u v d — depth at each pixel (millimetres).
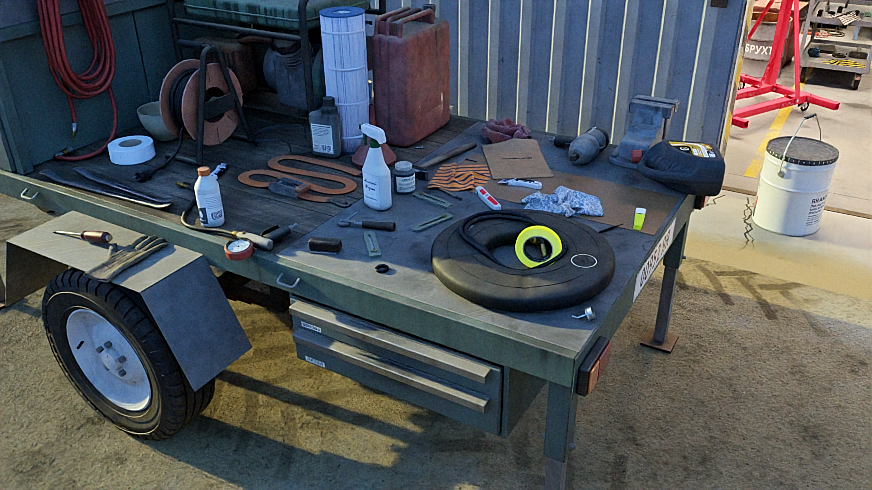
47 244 2321
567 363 1733
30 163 2653
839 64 5769
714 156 2403
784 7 5206
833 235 3767
